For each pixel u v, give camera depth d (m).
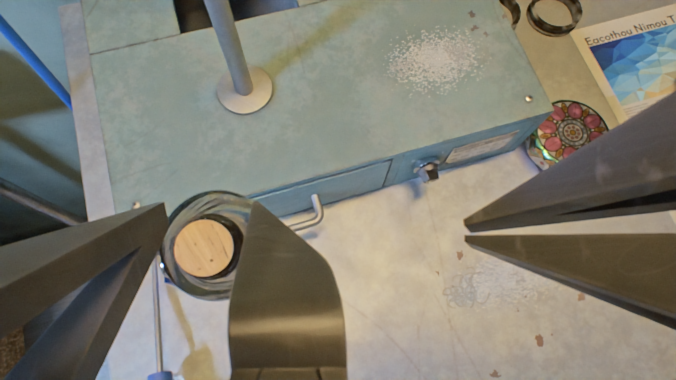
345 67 0.457
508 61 0.463
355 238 0.504
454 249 0.502
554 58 0.583
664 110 0.075
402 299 0.484
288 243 0.102
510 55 0.465
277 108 0.441
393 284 0.489
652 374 0.465
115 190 0.412
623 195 0.082
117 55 0.457
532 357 0.468
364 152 0.428
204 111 0.439
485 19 0.479
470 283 0.490
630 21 0.602
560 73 0.576
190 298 0.480
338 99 0.446
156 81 0.448
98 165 0.526
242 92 0.434
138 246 0.128
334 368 0.072
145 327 0.470
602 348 0.472
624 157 0.078
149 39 0.463
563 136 0.503
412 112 0.443
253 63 0.457
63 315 0.114
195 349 0.465
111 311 0.116
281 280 0.082
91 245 0.106
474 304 0.484
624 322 0.481
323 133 0.434
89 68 0.566
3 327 0.081
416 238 0.505
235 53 0.377
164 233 0.145
